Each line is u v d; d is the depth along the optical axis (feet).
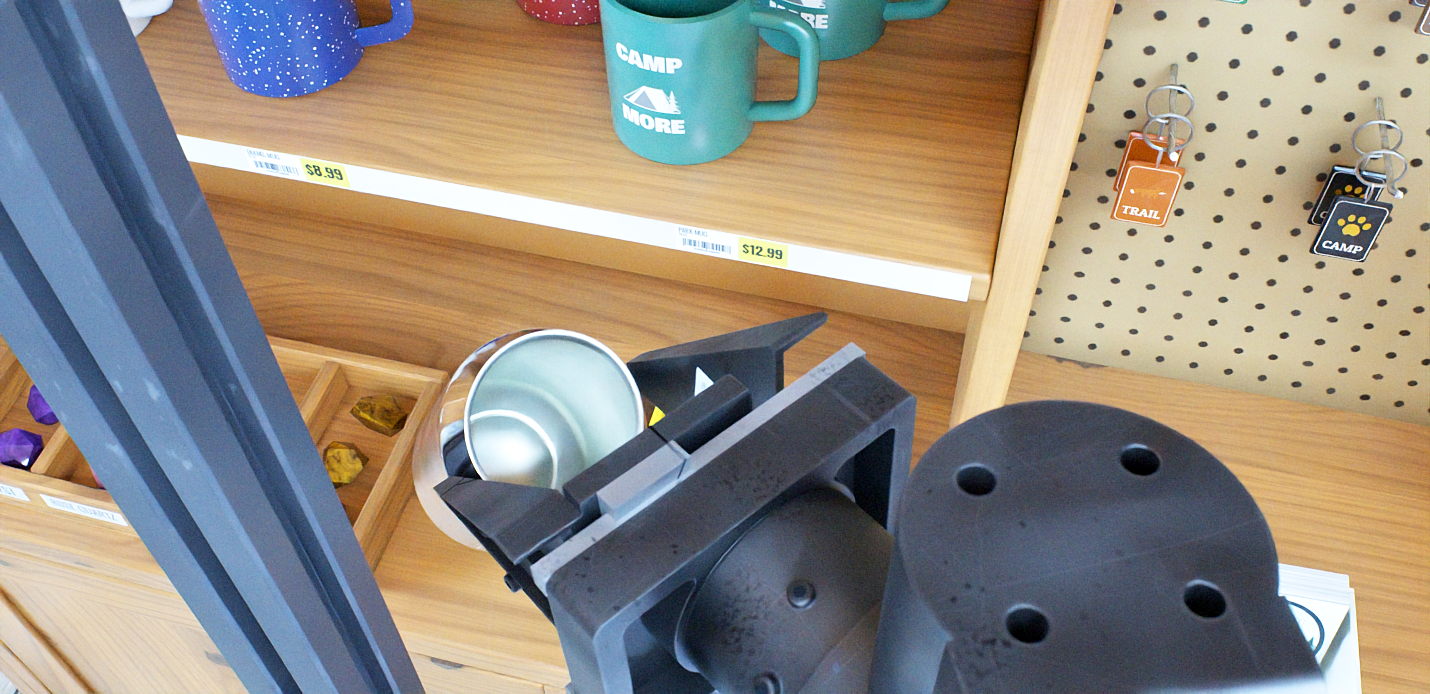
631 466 0.978
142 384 0.976
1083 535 0.684
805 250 2.153
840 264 2.158
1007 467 0.716
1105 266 3.045
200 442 1.048
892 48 2.468
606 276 3.524
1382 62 2.447
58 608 3.406
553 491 0.985
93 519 3.010
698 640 0.980
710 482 0.982
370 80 2.425
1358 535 2.989
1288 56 2.493
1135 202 2.632
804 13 2.353
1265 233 2.846
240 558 1.186
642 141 2.240
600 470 0.977
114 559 2.987
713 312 3.438
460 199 2.278
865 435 1.015
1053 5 1.803
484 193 2.249
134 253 0.915
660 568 0.933
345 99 2.391
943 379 3.289
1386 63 2.446
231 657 1.405
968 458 0.721
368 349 3.371
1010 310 2.143
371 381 3.215
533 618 2.881
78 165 0.837
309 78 2.365
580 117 2.353
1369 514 3.024
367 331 3.410
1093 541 0.681
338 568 1.358
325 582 1.386
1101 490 0.704
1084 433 0.732
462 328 3.413
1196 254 2.945
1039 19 2.362
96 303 0.902
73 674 3.810
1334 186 2.585
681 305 3.455
